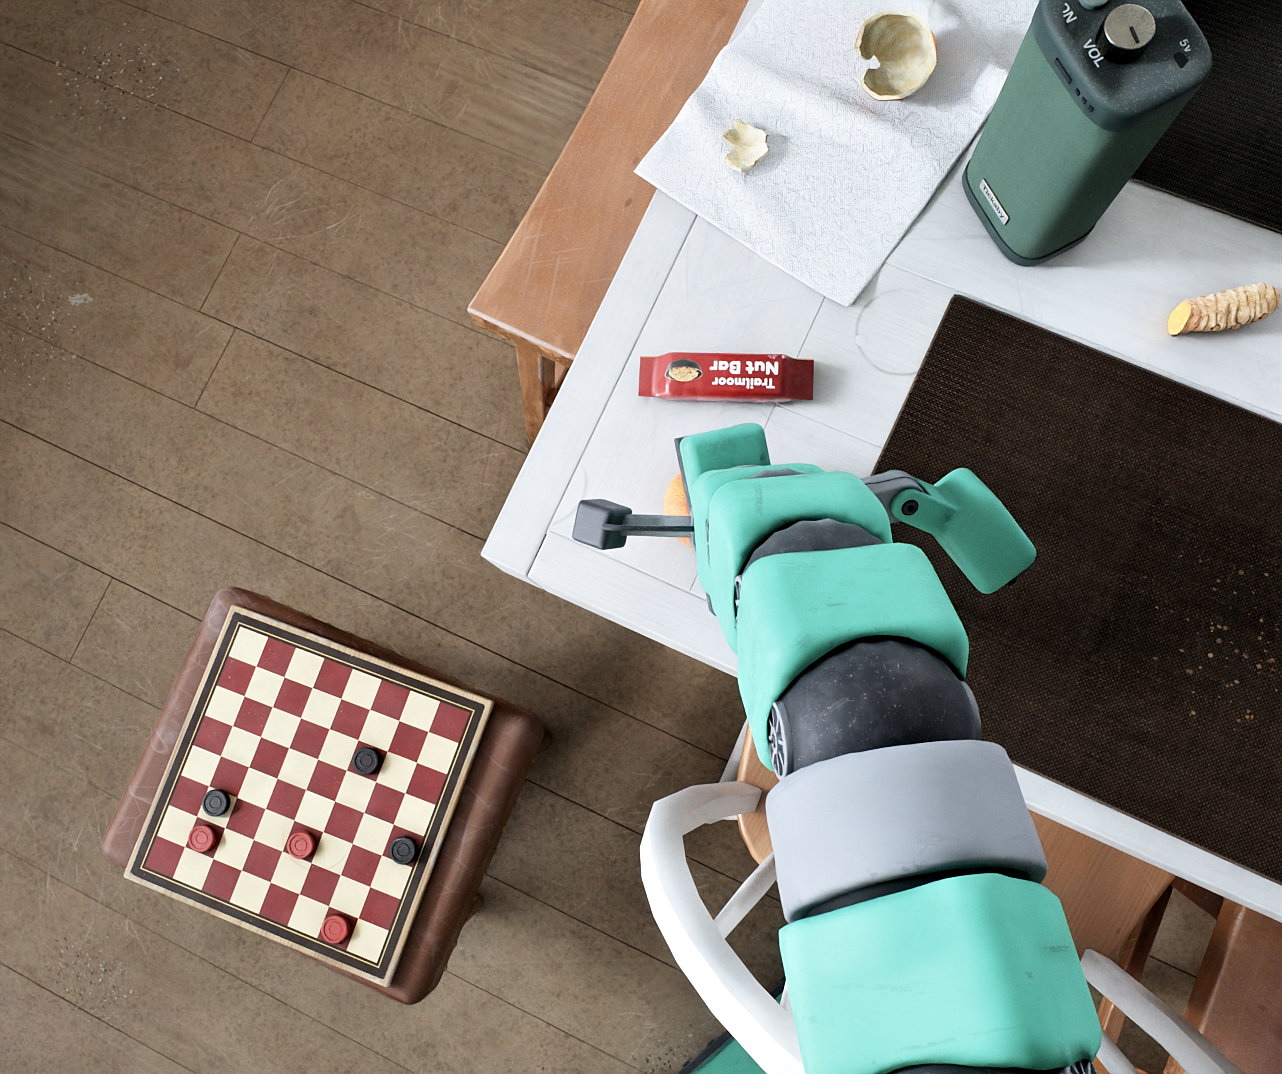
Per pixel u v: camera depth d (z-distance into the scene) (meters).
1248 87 0.794
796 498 0.487
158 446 1.629
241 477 1.609
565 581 0.781
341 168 1.676
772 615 0.416
